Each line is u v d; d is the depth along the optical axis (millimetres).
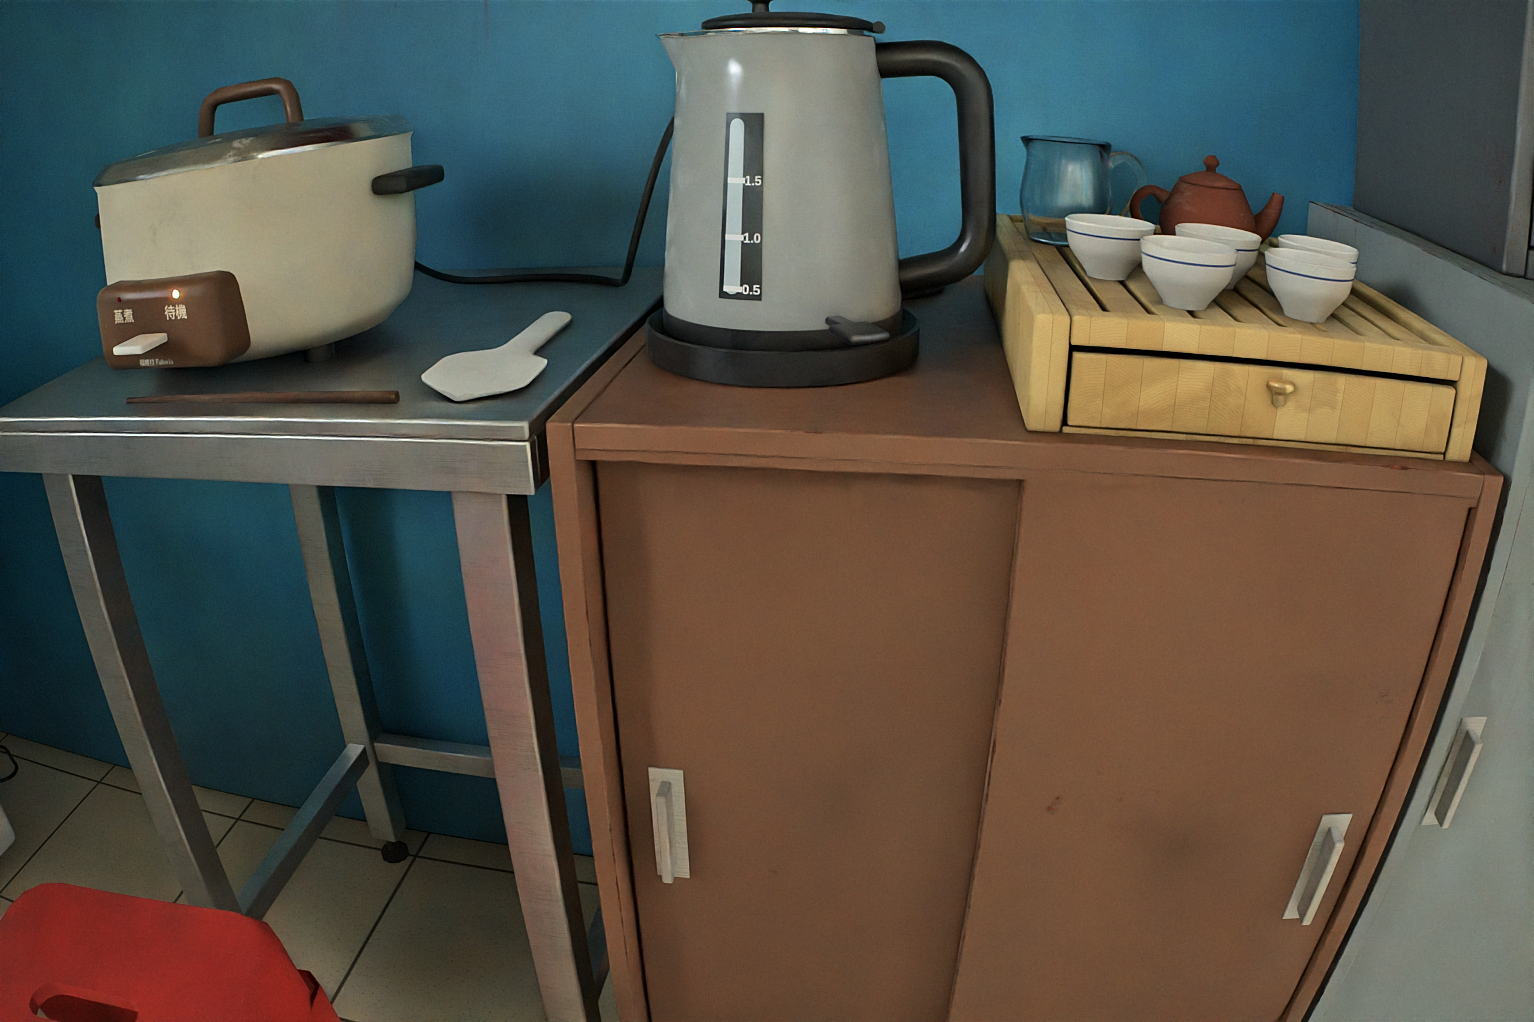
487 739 1269
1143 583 564
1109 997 703
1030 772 626
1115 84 859
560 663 1203
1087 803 630
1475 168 586
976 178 624
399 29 927
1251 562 549
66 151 1023
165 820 825
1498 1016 732
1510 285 530
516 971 1135
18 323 1133
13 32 964
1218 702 588
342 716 1201
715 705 665
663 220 976
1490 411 541
